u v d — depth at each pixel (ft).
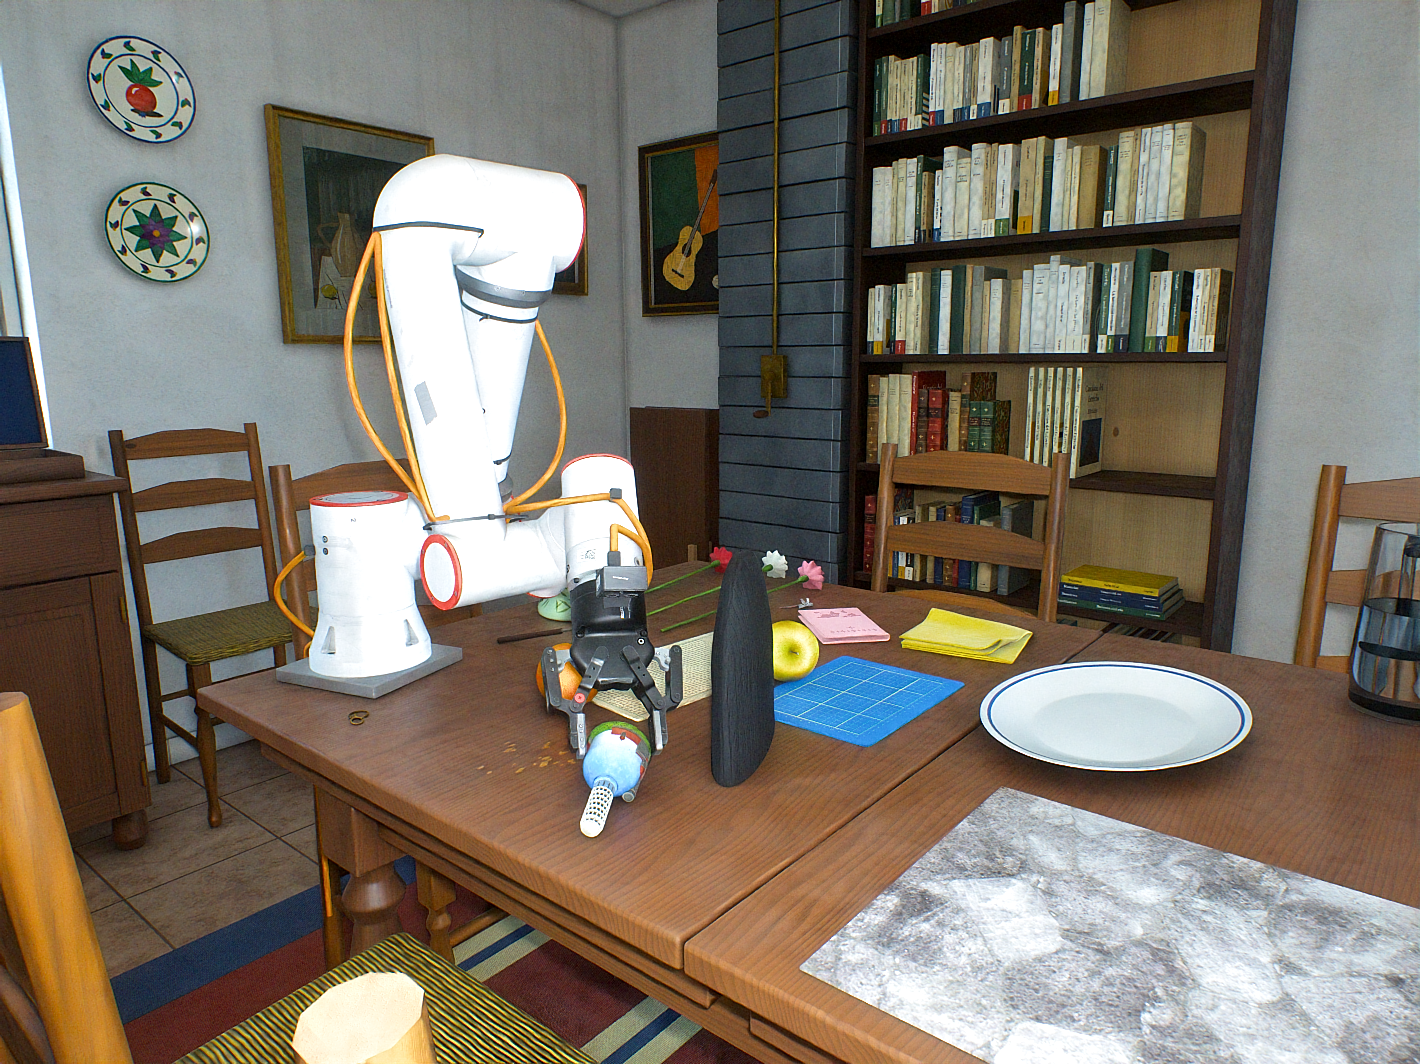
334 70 9.302
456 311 3.191
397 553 3.759
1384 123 7.287
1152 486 7.857
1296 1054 1.737
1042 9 8.189
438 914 4.559
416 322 3.110
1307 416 7.896
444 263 3.182
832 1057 2.089
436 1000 3.313
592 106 11.944
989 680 3.784
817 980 1.963
